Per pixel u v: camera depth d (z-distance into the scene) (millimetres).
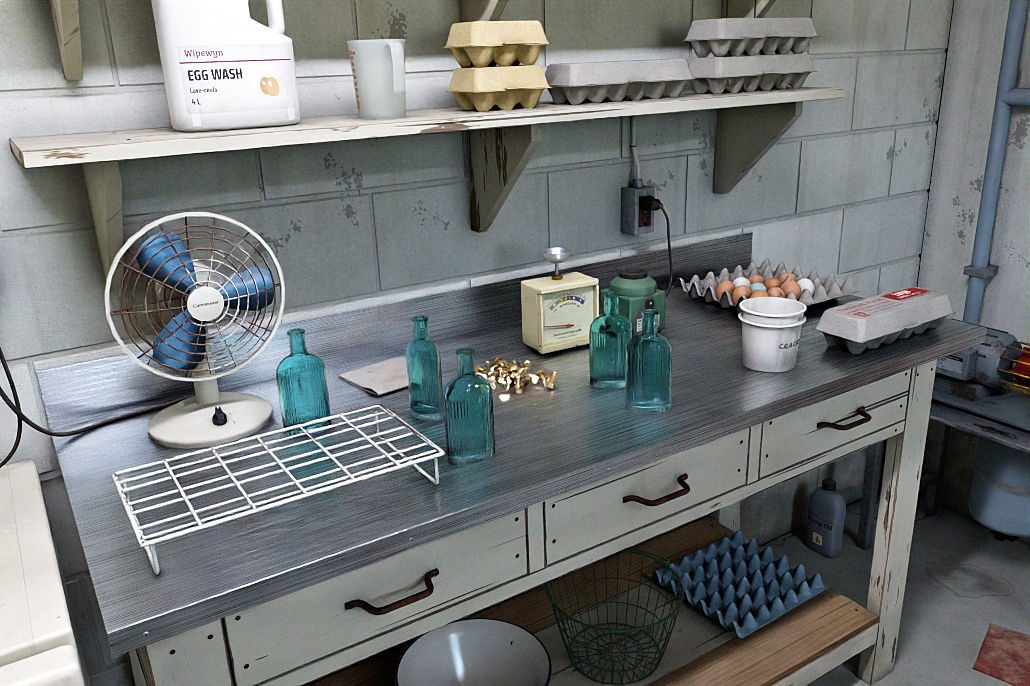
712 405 1364
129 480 1091
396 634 1161
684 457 1393
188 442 1271
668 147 1925
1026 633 2124
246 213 1446
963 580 2340
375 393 1457
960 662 2033
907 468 1797
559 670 1767
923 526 2607
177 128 1219
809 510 2480
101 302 1358
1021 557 2434
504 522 1215
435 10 1537
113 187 1122
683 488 1412
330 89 1470
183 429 1289
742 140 1926
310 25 1423
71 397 1367
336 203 1529
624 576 2075
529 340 1640
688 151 1966
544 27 1672
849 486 2717
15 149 1119
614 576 2076
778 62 1753
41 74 1234
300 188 1487
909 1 2257
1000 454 2192
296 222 1498
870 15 2182
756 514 2479
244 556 992
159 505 1023
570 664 1783
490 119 1361
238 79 1208
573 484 1170
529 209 1763
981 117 2353
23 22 1206
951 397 2252
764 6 1800
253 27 1201
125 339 1396
